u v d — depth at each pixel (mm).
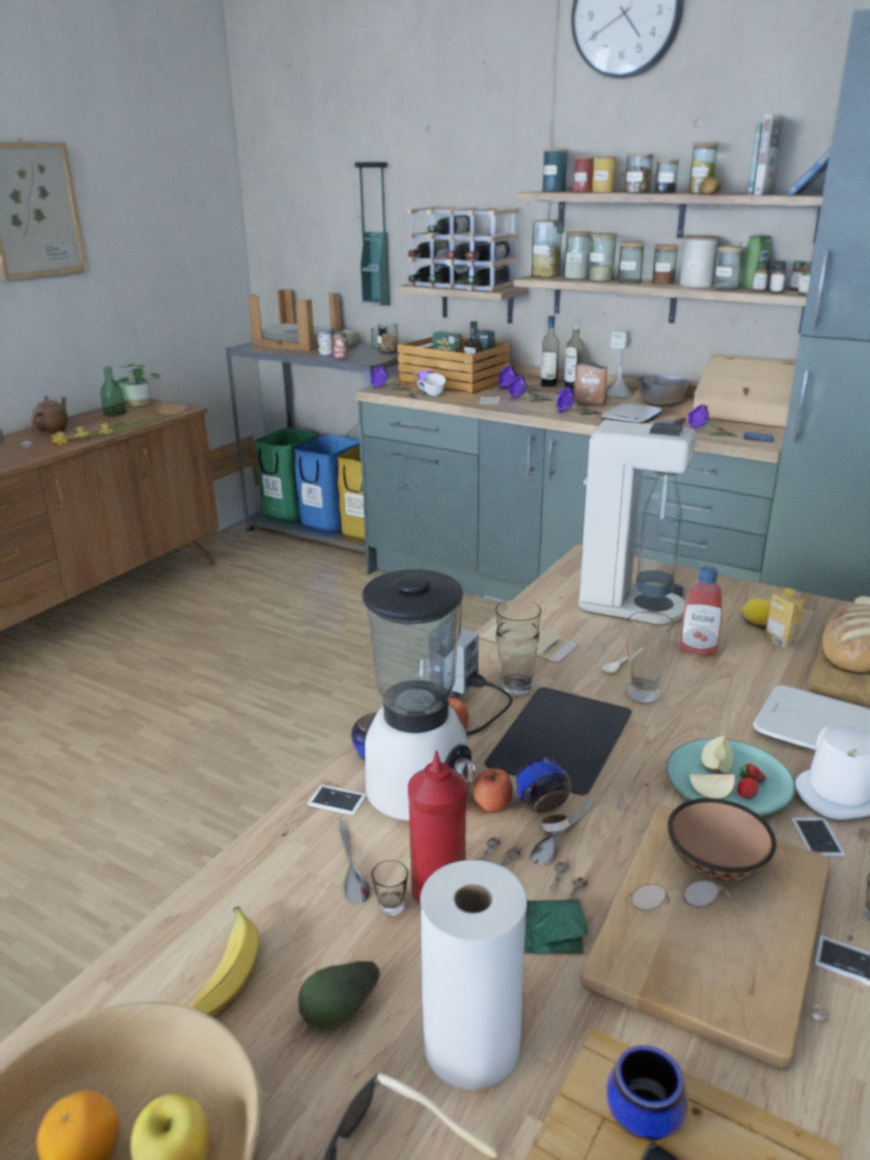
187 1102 896
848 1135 935
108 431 3672
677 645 1864
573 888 1252
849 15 2992
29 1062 942
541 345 4025
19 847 2635
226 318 4663
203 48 4165
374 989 1104
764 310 3482
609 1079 948
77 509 3604
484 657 1827
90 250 3886
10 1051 1032
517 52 3594
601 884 1259
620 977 1091
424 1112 962
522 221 3851
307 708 3282
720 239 3466
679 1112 913
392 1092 983
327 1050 1030
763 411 3326
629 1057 966
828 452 2985
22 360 3724
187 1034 987
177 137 4148
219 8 4193
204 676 3490
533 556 3783
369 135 4071
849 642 1714
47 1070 957
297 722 3202
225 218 4507
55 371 3868
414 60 3828
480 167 3856
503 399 3732
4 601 3409
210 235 4448
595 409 3574
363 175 4164
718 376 3436
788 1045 1006
